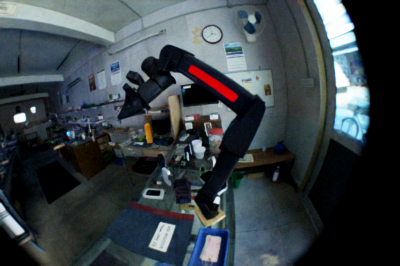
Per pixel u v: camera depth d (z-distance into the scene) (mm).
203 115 1579
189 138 1119
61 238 392
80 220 768
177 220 295
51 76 2710
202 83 230
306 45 489
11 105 3015
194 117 1404
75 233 551
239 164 1118
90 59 2321
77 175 1776
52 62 2030
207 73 218
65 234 474
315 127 518
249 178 1234
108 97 2135
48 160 2243
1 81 963
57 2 642
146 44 1718
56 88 3668
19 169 1071
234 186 1164
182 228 257
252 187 1059
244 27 1123
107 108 2310
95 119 2437
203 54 1430
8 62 831
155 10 1522
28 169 1496
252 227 539
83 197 1204
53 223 535
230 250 140
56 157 2511
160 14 1529
